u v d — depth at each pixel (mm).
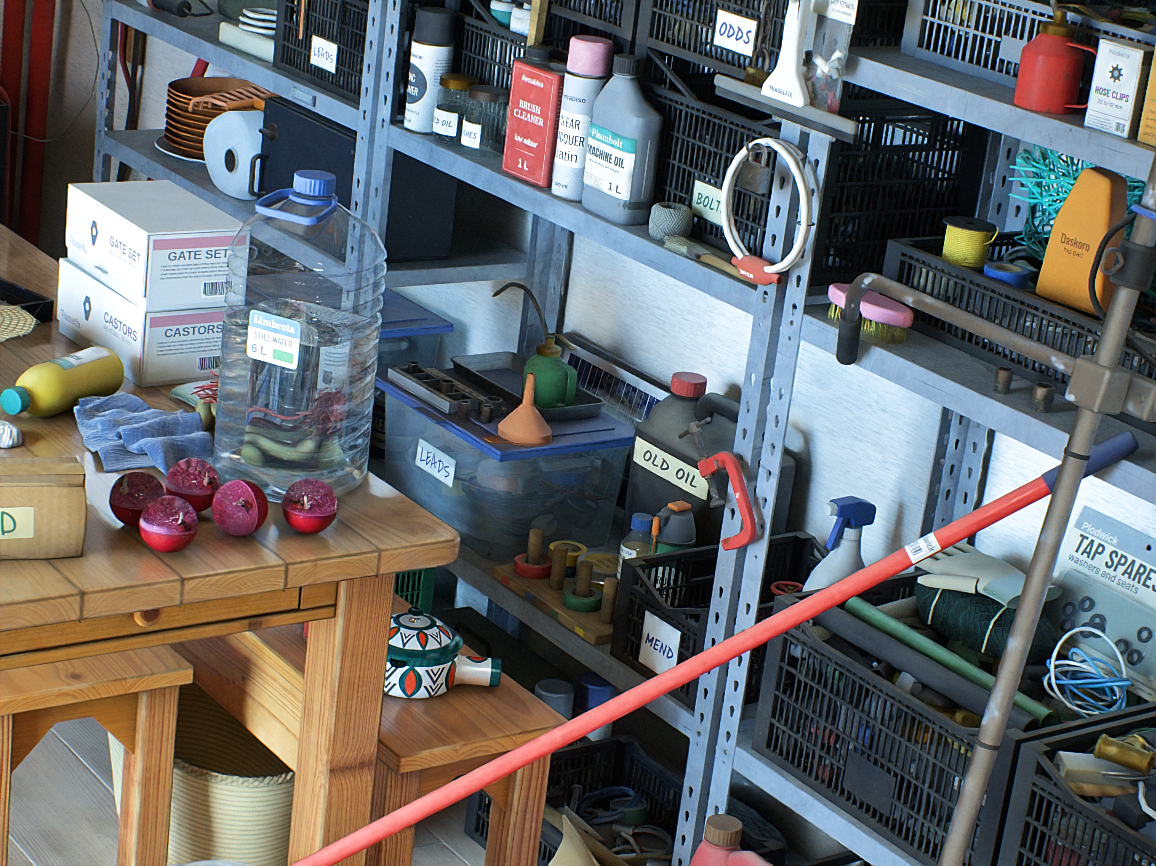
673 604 3539
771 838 3725
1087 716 3002
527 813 3245
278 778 3373
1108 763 2849
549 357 3882
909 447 3512
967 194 3309
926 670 3030
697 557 3537
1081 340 2909
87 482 2860
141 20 4524
